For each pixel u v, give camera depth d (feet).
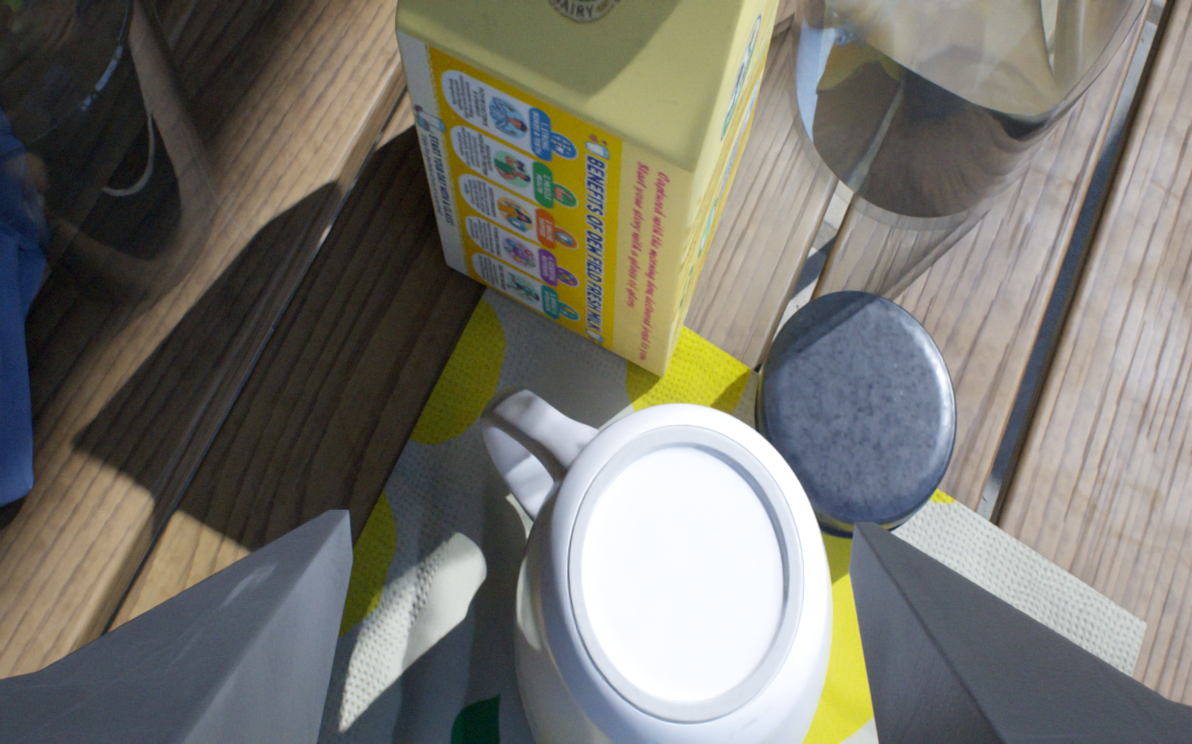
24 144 1.192
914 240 1.146
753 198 1.162
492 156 0.904
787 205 1.160
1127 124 1.205
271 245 1.154
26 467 1.067
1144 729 0.273
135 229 1.161
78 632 1.044
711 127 0.787
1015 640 0.322
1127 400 1.094
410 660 1.028
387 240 1.154
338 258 1.148
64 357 1.121
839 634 1.030
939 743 0.315
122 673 0.293
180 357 1.119
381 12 1.234
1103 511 1.063
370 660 1.028
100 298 1.139
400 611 1.041
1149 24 3.991
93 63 1.220
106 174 1.209
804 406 1.013
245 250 1.152
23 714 0.271
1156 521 1.059
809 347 1.030
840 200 3.799
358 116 1.196
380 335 1.123
